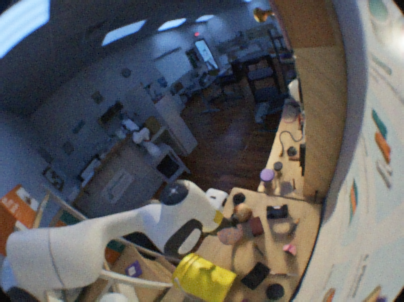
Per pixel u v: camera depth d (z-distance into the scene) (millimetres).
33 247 72
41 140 2010
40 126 2040
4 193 299
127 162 2068
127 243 839
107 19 1485
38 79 1193
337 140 325
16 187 250
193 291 357
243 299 347
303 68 261
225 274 396
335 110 275
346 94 225
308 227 457
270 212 595
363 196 119
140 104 2385
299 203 556
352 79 169
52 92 2108
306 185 553
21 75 688
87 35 1495
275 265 418
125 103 3848
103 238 215
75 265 108
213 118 3450
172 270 911
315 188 529
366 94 113
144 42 3892
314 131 364
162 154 1972
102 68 3106
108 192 1827
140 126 2545
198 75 5710
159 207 346
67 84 2444
